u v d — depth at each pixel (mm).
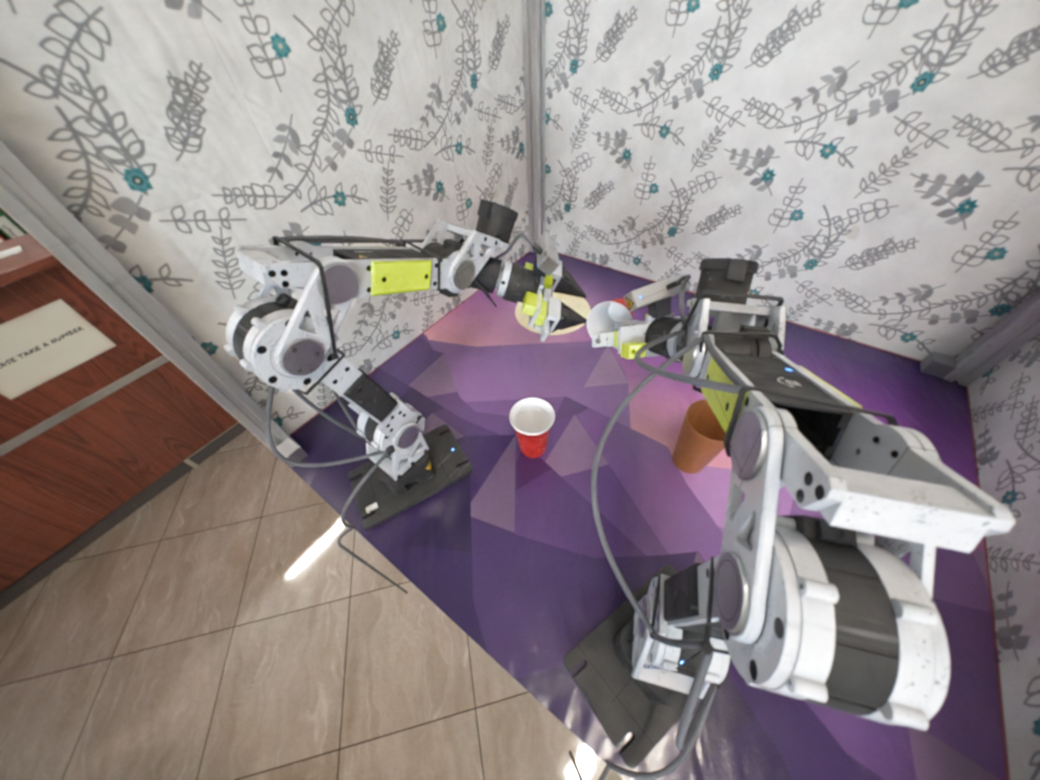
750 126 708
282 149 533
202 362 530
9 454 1146
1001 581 488
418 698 1079
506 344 903
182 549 1418
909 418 695
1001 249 614
